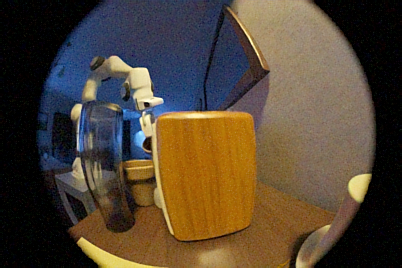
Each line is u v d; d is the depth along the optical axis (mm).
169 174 82
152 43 997
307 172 132
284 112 203
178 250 65
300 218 73
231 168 94
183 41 1104
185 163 86
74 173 183
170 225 84
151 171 168
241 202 93
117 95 2184
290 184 175
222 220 86
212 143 92
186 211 81
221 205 88
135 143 4781
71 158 474
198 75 2061
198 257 56
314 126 121
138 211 136
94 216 60
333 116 74
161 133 85
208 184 88
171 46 1164
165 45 1114
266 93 262
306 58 96
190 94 3070
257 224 103
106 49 665
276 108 230
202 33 968
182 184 84
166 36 938
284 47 138
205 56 1274
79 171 197
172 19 661
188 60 1575
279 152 228
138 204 154
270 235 71
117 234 56
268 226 90
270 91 242
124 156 3779
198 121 92
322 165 97
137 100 304
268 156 275
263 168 297
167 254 55
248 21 212
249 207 94
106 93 1856
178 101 3525
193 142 89
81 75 729
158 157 85
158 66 1589
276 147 240
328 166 82
